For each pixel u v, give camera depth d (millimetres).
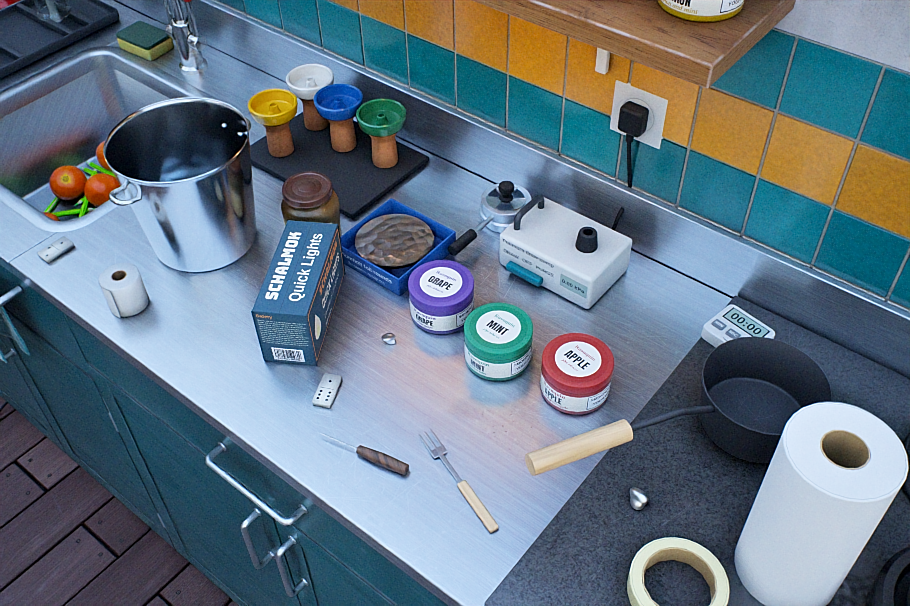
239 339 1261
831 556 867
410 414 1166
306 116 1562
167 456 1509
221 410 1176
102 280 1265
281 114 1449
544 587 986
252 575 1619
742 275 1262
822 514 824
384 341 1253
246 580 1674
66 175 1767
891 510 1043
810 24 1012
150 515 1886
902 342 1156
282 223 1428
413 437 1141
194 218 1262
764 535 908
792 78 1059
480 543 1038
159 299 1317
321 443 1137
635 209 1320
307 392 1194
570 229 1313
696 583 986
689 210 1279
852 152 1067
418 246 1339
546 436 1138
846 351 1209
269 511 1190
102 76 1827
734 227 1242
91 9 1901
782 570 911
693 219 1266
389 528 1053
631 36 921
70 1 1927
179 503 1658
